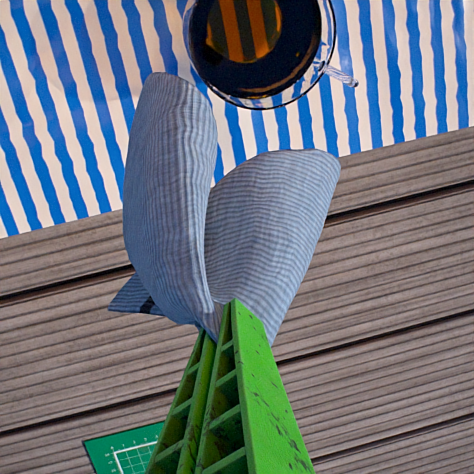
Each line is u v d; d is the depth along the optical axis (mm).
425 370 562
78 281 474
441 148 470
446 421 604
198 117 192
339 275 502
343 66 430
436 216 495
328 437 576
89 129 418
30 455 526
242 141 437
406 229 495
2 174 420
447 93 451
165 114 196
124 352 498
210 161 190
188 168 180
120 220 450
